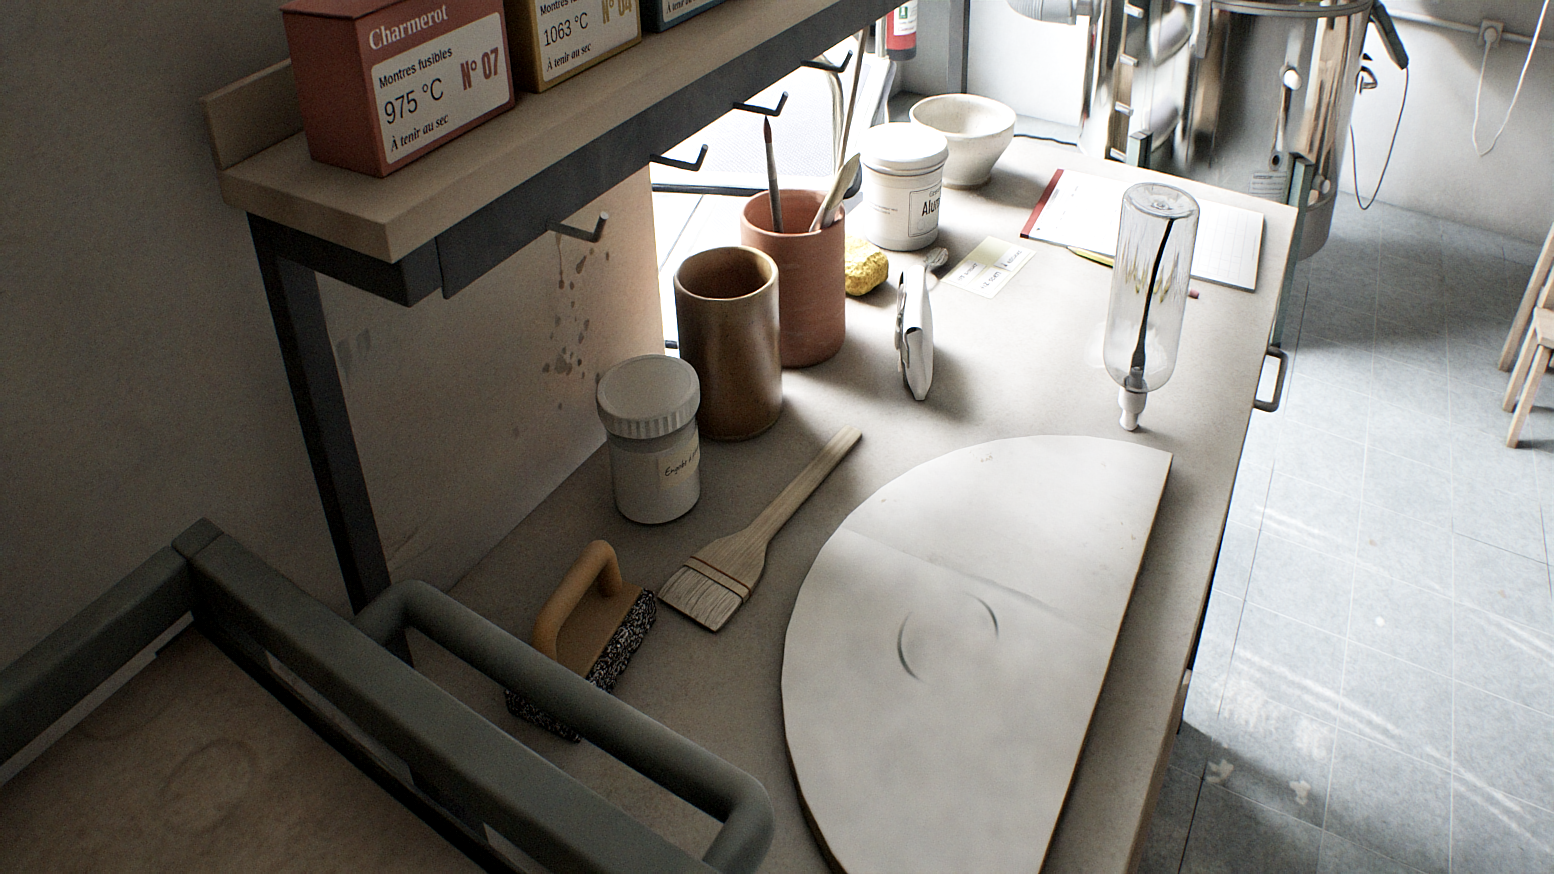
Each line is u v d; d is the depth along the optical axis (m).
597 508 0.860
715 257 0.941
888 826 0.597
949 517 0.811
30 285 0.481
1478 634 1.828
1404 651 1.809
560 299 0.883
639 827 0.375
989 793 0.612
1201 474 0.869
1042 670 0.686
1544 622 1.839
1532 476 2.191
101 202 0.507
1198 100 2.410
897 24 3.780
